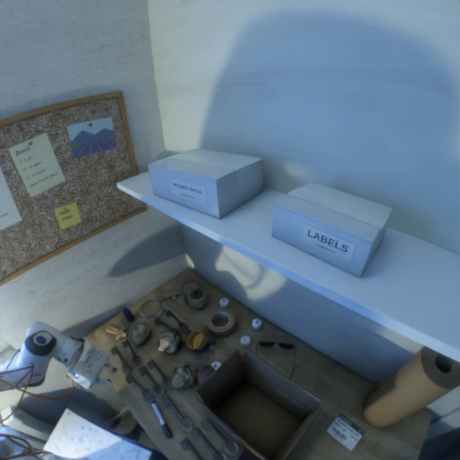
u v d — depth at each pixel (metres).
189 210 0.511
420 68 0.250
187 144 0.746
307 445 0.485
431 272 0.299
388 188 0.386
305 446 0.483
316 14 0.307
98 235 0.765
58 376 0.771
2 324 0.549
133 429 1.118
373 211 0.333
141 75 0.656
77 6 0.402
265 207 0.505
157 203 0.554
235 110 0.549
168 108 0.725
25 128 0.460
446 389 0.292
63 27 0.410
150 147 0.799
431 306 0.247
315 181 0.495
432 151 0.300
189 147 0.746
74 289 0.748
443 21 0.183
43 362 0.477
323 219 0.319
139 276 0.974
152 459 0.595
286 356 0.743
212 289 1.041
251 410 0.589
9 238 0.517
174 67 0.612
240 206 0.514
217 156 0.558
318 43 0.338
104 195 0.724
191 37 0.513
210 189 0.441
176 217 0.512
